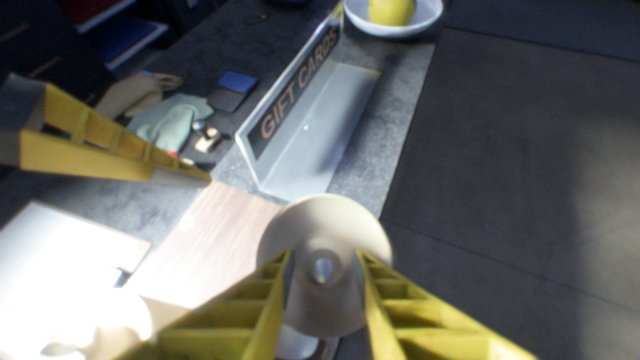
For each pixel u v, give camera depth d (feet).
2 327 1.436
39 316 1.461
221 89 2.488
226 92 2.467
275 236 0.497
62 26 4.611
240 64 2.716
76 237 1.709
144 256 1.648
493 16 8.712
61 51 4.706
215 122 2.271
